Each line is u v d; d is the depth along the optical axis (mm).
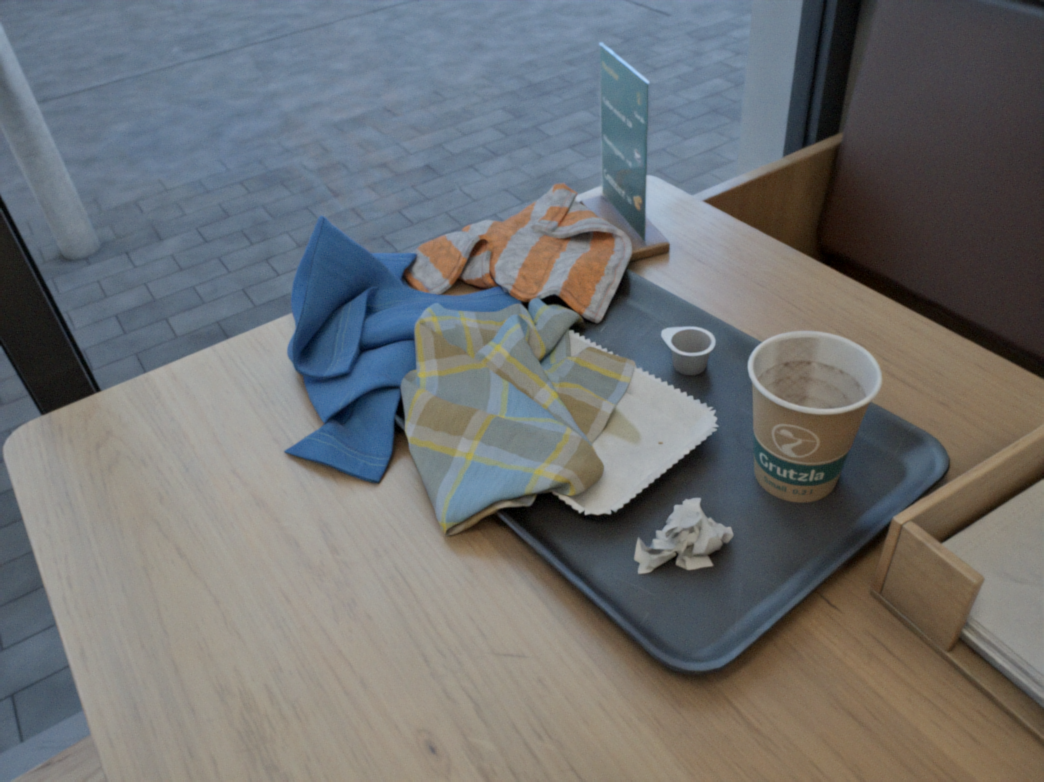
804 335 570
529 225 880
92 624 557
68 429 705
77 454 681
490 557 573
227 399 717
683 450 604
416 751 476
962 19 1018
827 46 1199
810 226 1300
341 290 738
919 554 475
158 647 540
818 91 1243
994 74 1007
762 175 1181
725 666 479
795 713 475
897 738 461
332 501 622
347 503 619
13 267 769
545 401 649
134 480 654
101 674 529
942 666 489
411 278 825
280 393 718
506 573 562
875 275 1236
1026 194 1019
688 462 618
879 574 512
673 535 553
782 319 740
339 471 644
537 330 723
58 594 578
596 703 489
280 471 649
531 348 702
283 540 598
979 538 517
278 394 717
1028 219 1026
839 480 594
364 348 726
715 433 637
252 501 628
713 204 1155
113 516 628
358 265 754
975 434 622
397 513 608
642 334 733
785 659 500
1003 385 657
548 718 485
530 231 855
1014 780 440
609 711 485
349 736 486
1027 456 523
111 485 652
